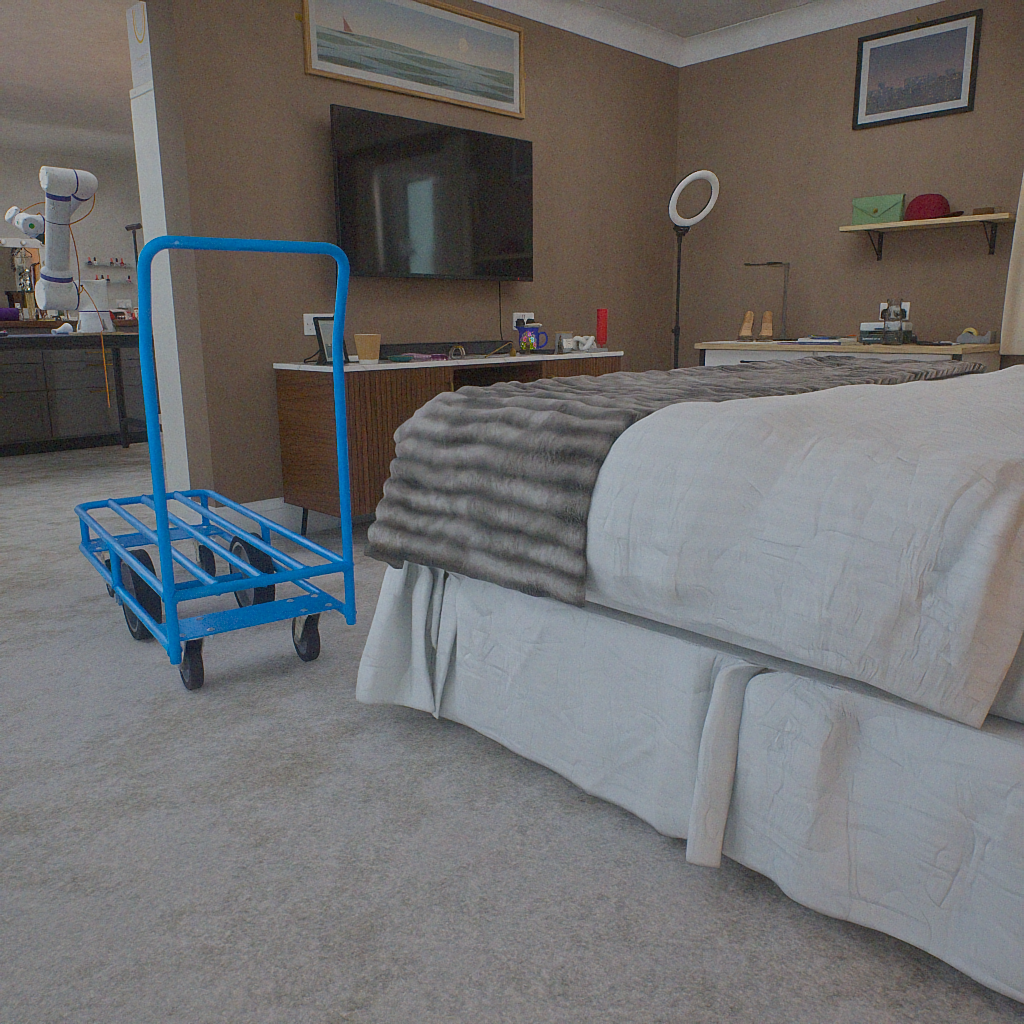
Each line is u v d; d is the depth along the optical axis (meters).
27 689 2.143
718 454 1.225
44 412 5.947
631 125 4.773
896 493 1.083
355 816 1.581
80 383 6.082
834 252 4.510
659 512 1.257
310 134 3.444
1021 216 3.764
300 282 3.509
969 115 3.966
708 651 1.365
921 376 2.273
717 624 1.245
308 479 3.409
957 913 1.148
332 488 3.293
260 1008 1.142
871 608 1.072
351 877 1.408
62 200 4.459
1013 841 1.072
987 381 2.236
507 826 1.545
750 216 4.815
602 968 1.206
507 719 1.725
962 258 4.080
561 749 1.645
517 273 4.176
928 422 1.330
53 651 2.389
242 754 1.811
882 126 4.243
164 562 1.897
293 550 3.411
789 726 1.239
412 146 3.648
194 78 3.099
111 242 8.367
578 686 1.586
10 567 3.214
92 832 1.540
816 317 4.635
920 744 1.142
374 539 1.678
